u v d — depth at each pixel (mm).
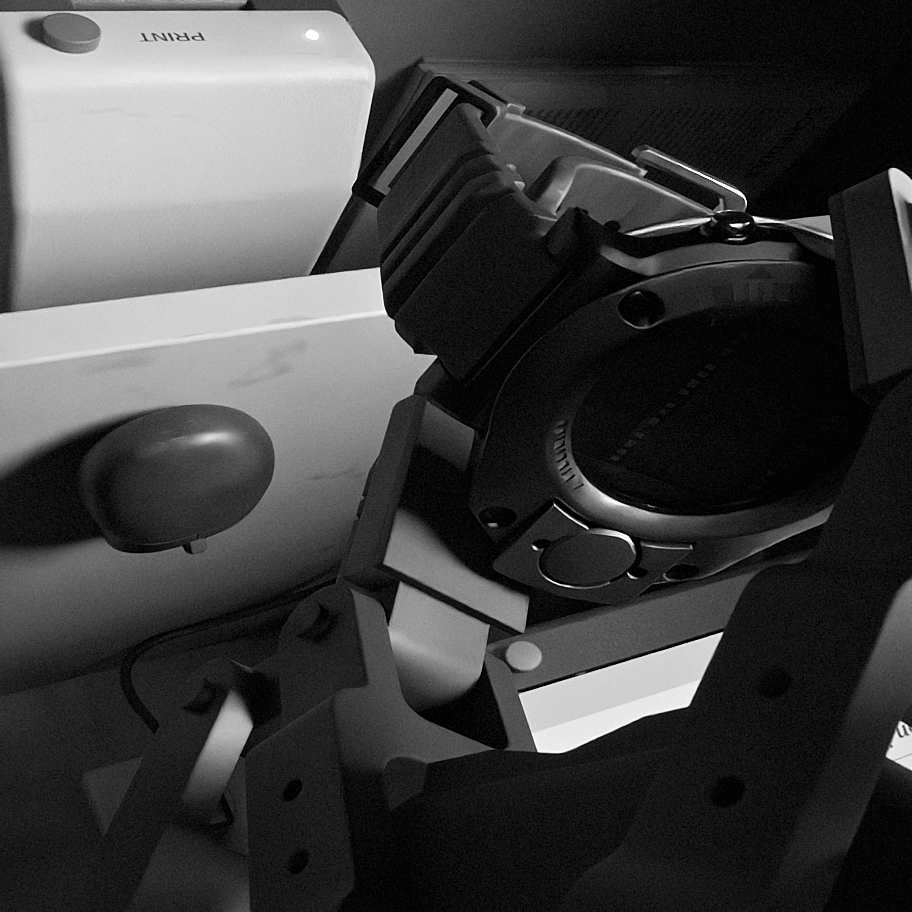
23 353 333
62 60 406
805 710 76
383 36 581
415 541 141
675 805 78
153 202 458
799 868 70
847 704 74
